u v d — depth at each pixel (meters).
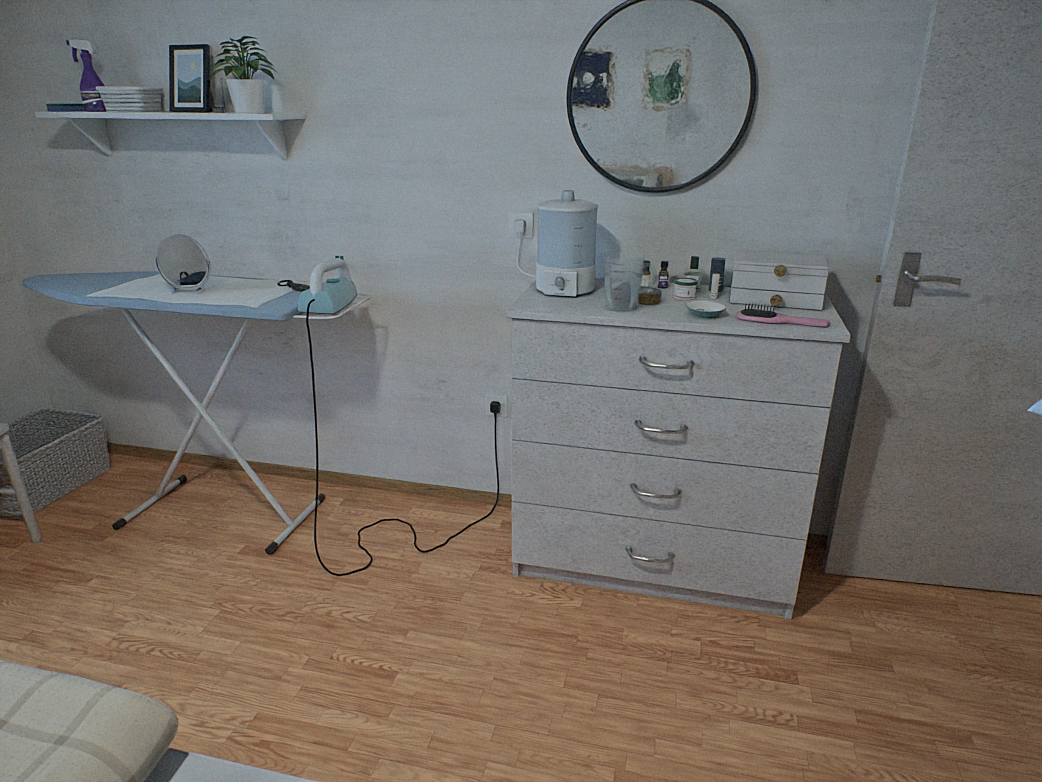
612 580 2.292
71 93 2.585
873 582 2.346
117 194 2.694
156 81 2.490
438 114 2.301
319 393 2.805
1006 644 2.081
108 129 2.603
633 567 2.217
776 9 1.977
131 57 2.480
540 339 2.014
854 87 2.001
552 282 2.111
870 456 2.200
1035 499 2.163
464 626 2.142
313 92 2.372
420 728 1.794
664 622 2.162
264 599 2.253
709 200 2.201
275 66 2.371
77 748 0.966
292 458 2.955
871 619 2.179
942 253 1.952
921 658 2.027
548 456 2.145
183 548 2.506
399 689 1.912
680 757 1.719
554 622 2.160
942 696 1.898
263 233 2.607
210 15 2.360
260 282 2.448
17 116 2.673
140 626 2.136
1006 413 2.082
